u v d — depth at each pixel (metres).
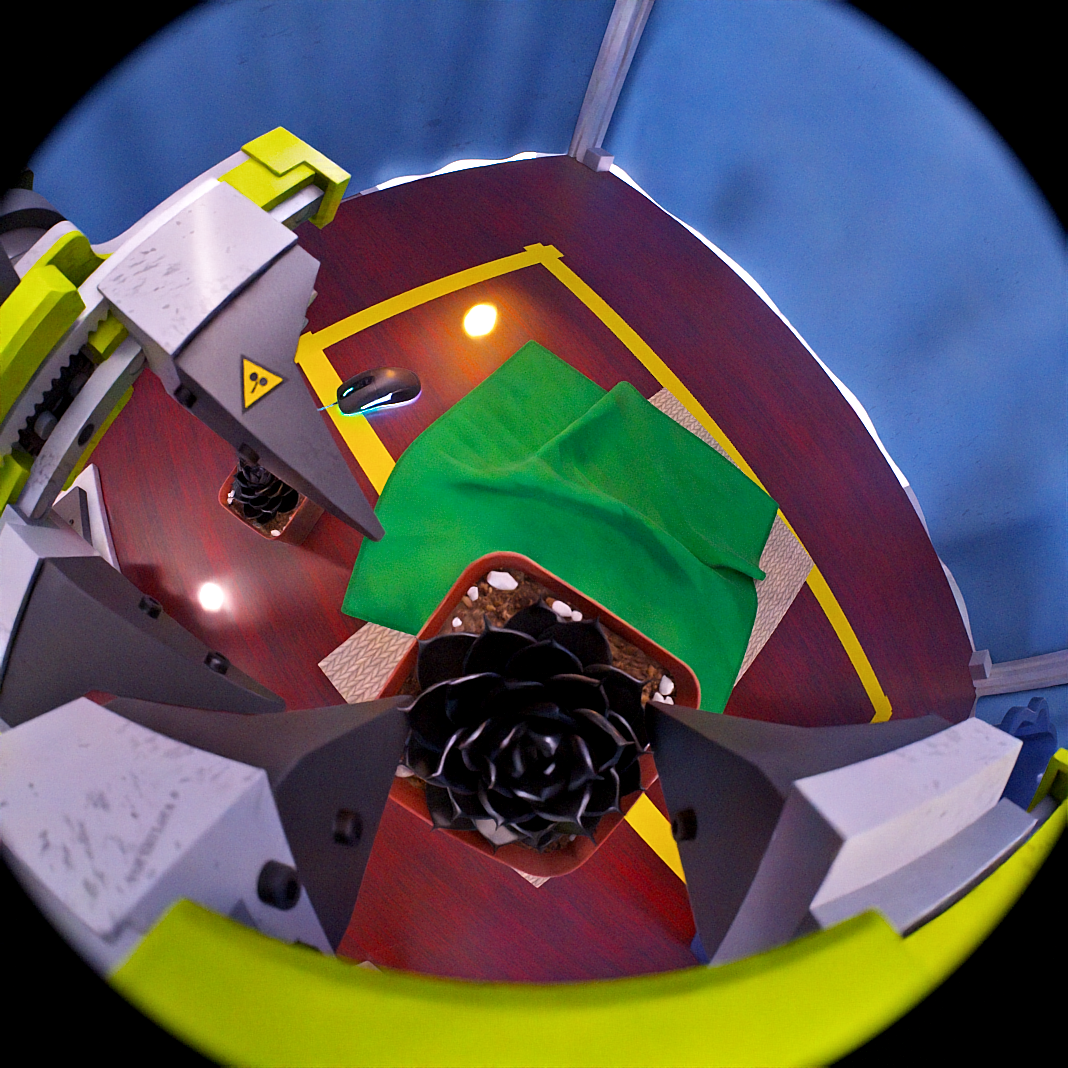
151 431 0.329
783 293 0.522
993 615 0.404
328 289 0.412
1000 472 0.332
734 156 0.422
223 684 0.070
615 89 0.442
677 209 0.562
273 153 0.071
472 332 0.421
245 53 0.181
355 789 0.057
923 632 0.425
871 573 0.429
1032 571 0.318
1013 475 0.310
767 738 0.053
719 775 0.051
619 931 0.269
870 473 0.481
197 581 0.302
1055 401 0.211
